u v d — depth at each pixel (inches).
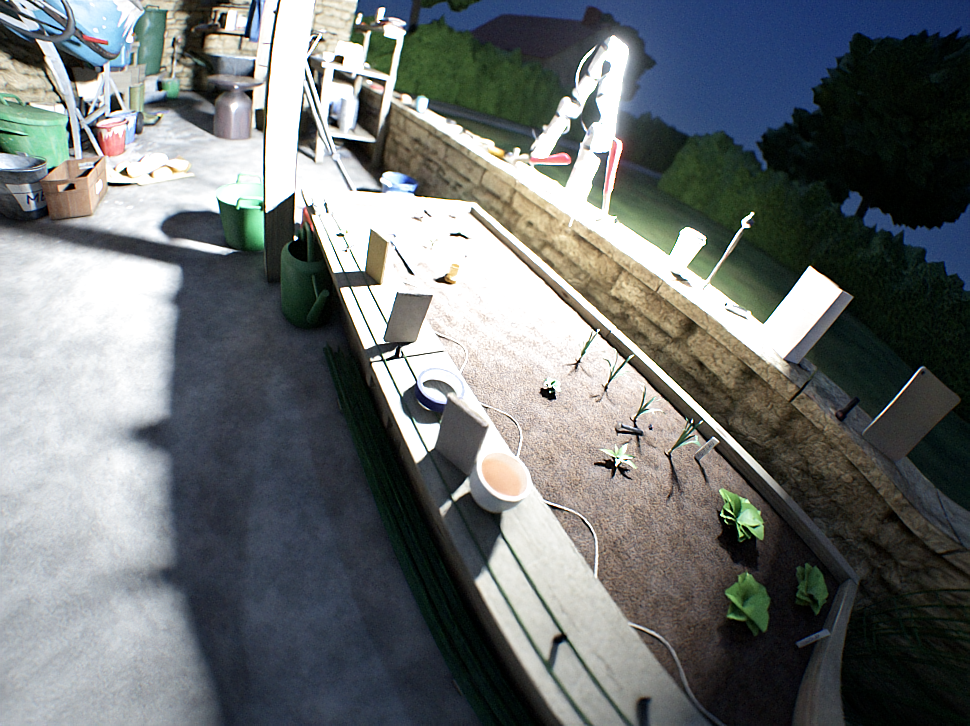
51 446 23.29
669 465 31.82
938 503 23.61
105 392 31.62
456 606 28.57
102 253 47.19
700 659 17.99
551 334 43.90
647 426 35.60
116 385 32.97
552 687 13.89
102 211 55.42
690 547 25.24
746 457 33.81
